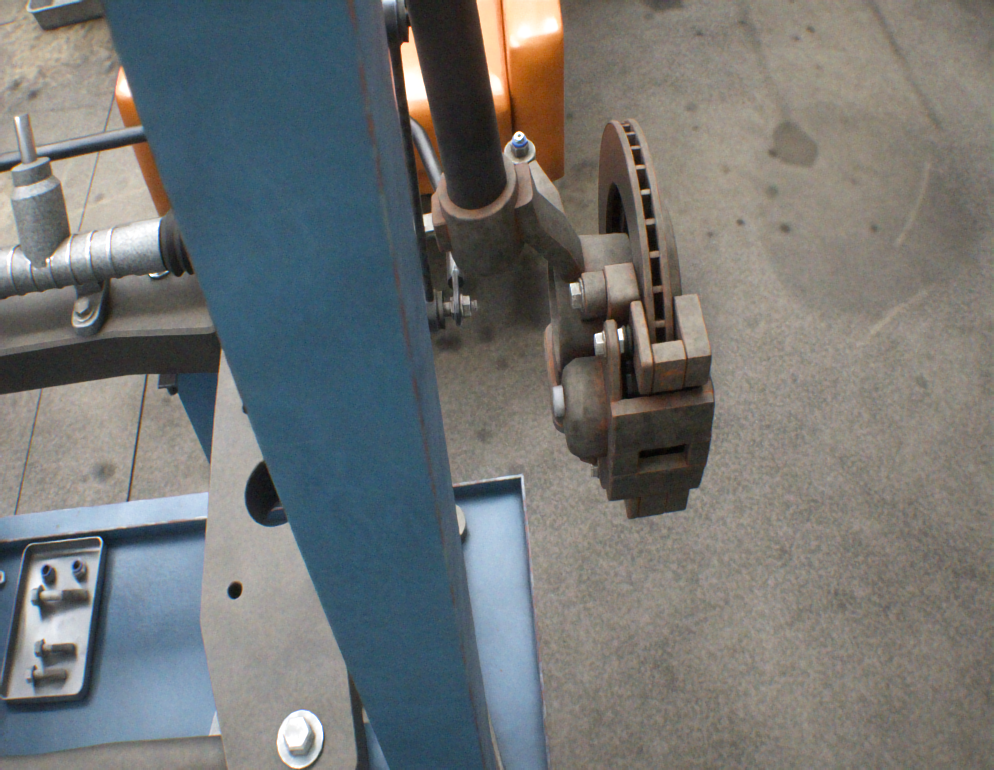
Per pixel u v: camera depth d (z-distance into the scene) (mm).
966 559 1490
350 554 342
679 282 747
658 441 713
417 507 324
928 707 1364
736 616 1476
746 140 2063
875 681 1396
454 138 653
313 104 207
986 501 1543
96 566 1184
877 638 1433
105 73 2389
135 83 197
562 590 1524
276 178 220
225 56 195
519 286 1876
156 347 906
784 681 1411
